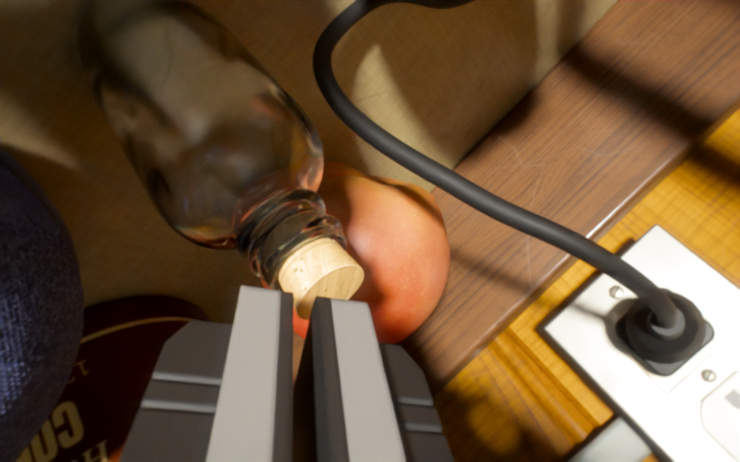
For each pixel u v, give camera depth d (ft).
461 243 0.957
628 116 0.886
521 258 0.902
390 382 0.200
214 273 0.793
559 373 0.891
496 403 0.926
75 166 0.539
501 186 0.952
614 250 0.904
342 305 0.219
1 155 0.375
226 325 0.209
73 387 0.607
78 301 0.397
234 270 0.818
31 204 0.363
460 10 0.724
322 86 0.518
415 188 0.663
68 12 0.440
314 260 0.317
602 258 0.446
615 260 0.449
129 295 0.716
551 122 0.943
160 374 0.175
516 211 0.449
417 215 0.627
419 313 0.656
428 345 0.934
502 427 0.910
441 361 0.916
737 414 0.665
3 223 0.329
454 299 0.935
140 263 0.687
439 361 0.918
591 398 0.860
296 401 0.234
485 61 0.839
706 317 0.708
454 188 0.459
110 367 0.628
